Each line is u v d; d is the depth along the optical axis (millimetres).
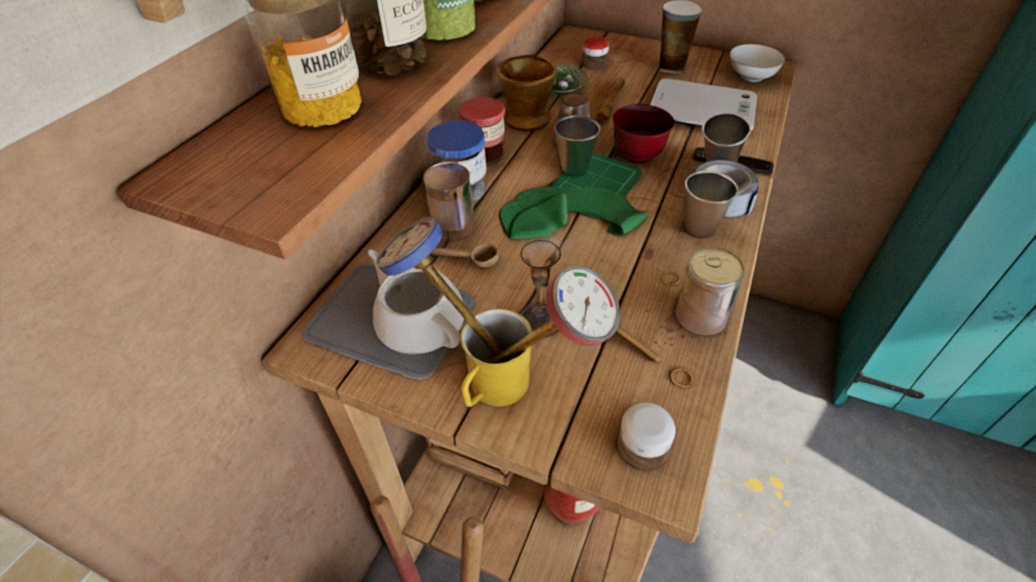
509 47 1342
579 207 1045
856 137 1532
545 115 1246
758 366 1816
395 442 1356
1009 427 1485
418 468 1381
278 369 816
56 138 508
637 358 818
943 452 1608
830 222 1726
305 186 564
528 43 1441
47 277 533
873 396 1599
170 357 686
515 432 740
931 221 1357
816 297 1928
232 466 843
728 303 801
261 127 640
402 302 876
